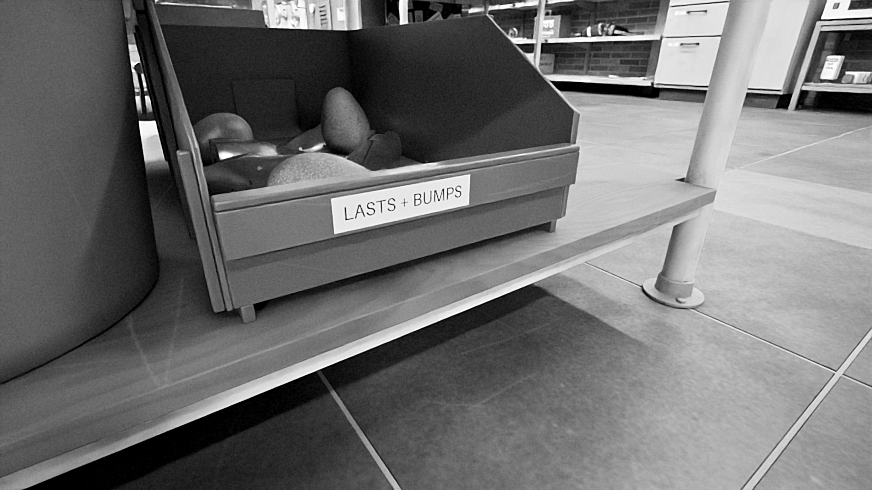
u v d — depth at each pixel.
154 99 0.460
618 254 0.790
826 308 0.622
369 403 0.451
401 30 0.584
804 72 2.768
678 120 2.436
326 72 0.729
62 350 0.241
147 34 0.307
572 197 0.520
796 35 2.744
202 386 0.234
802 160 1.505
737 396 0.461
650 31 3.993
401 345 0.541
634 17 4.086
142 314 0.284
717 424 0.426
